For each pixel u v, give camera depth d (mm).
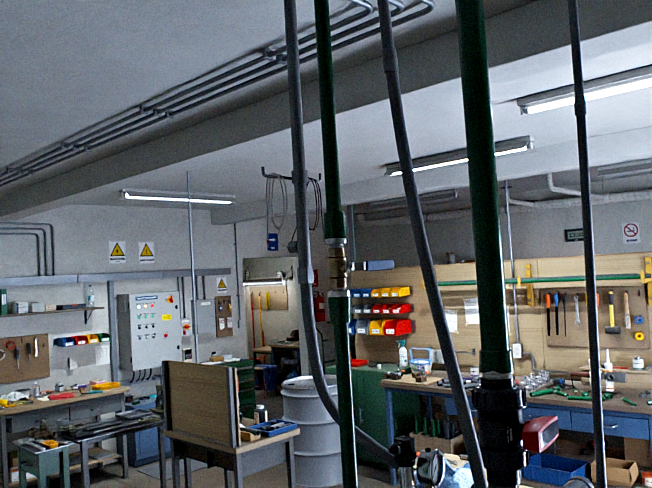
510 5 1975
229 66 2400
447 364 1125
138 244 6608
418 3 1924
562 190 5886
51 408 5215
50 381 5798
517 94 3049
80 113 2916
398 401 5443
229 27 2023
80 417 5397
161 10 1861
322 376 1109
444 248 8209
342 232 968
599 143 4204
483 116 1338
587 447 5032
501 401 1282
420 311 5717
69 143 3408
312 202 6155
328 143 979
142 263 6625
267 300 10683
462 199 7878
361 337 6219
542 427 1239
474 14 1351
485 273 1325
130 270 6516
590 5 1823
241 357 7520
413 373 5168
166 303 6498
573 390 4240
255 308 10925
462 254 8018
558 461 4555
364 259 9182
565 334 4683
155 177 3811
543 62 2025
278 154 4222
